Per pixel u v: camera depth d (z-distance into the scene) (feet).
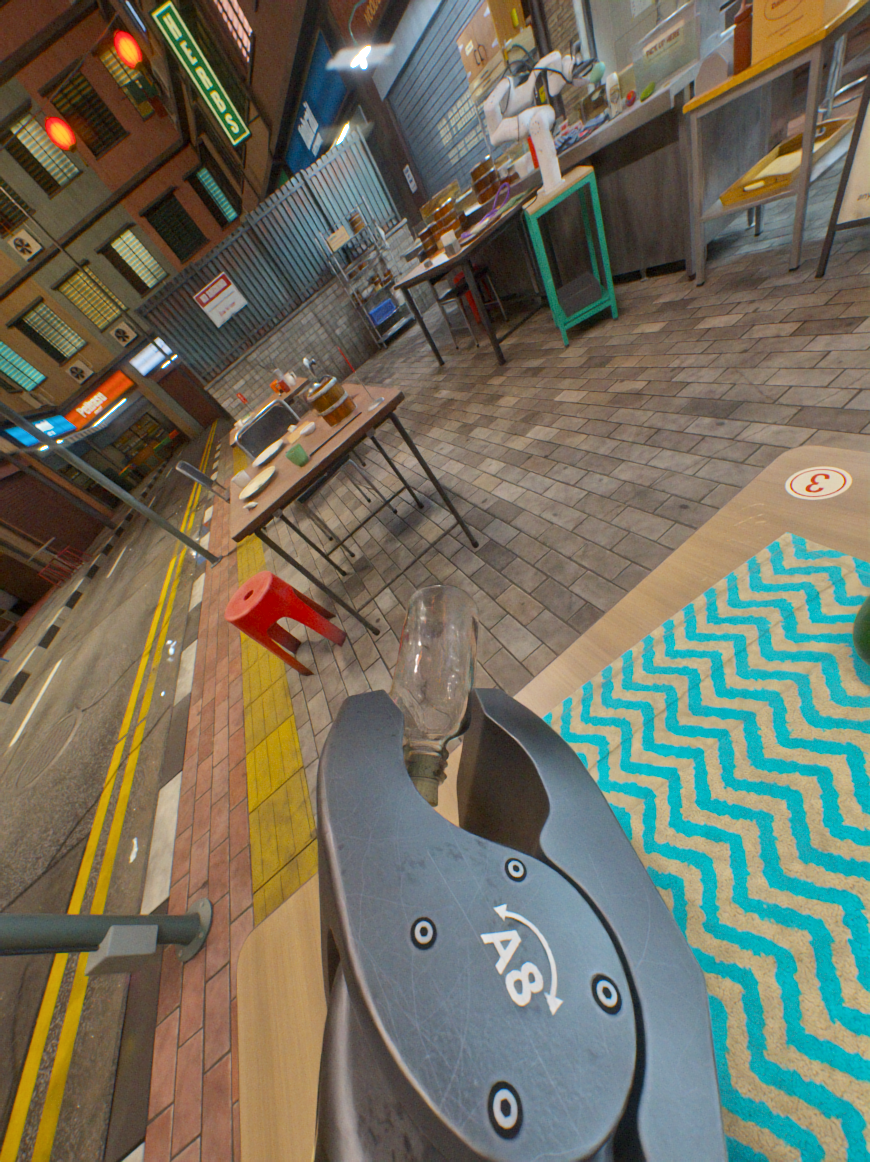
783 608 0.921
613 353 7.114
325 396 4.189
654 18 11.631
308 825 4.223
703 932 0.675
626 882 0.261
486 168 8.794
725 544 1.105
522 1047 0.180
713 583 1.055
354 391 5.106
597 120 6.689
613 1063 0.178
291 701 5.772
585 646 1.140
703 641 0.971
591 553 4.497
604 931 0.231
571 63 6.095
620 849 0.283
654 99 5.547
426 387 11.887
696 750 0.842
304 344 18.676
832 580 0.903
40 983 4.850
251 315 17.521
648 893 0.255
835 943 0.596
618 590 4.008
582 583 4.301
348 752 0.352
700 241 6.478
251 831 4.609
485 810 0.461
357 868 0.249
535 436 6.748
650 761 0.874
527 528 5.361
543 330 9.693
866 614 0.712
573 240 8.767
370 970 0.201
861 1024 0.542
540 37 11.103
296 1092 0.840
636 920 0.239
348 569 7.327
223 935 3.937
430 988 0.197
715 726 0.850
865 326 4.428
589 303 7.845
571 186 6.431
